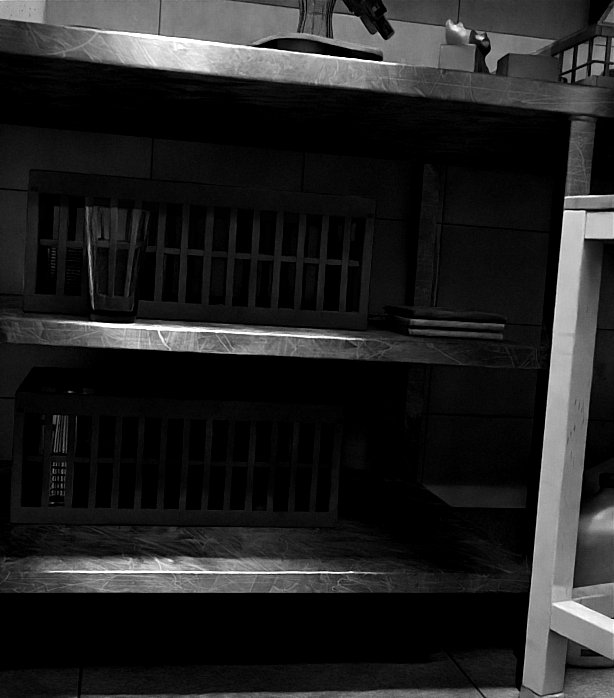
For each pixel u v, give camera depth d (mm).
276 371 1972
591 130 1329
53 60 1181
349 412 2010
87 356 1896
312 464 1521
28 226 1347
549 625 1160
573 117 1320
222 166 1914
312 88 1250
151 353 1919
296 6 1915
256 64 1213
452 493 2070
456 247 2023
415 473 2000
